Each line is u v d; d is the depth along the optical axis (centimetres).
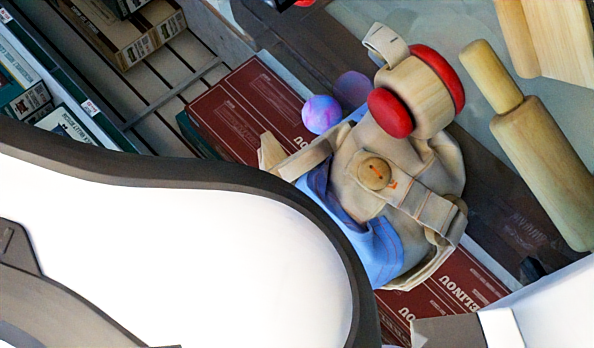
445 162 85.8
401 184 82.3
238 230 32.7
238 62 289.8
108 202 32.5
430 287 236.0
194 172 34.0
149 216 32.4
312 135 258.9
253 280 31.9
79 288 31.2
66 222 31.8
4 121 33.1
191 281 31.5
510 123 68.5
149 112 295.7
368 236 80.4
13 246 31.0
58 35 313.8
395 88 77.1
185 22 305.0
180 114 282.3
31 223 31.6
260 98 266.2
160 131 293.1
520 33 63.6
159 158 34.4
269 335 31.5
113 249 31.7
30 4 320.8
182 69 302.5
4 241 31.0
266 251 32.5
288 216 33.8
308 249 33.2
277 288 32.1
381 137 83.4
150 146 291.5
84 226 31.9
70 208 32.1
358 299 33.6
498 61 68.8
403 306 234.5
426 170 83.3
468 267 237.2
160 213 32.5
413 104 76.6
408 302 234.8
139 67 304.7
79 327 30.8
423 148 84.1
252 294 31.7
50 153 32.7
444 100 77.1
